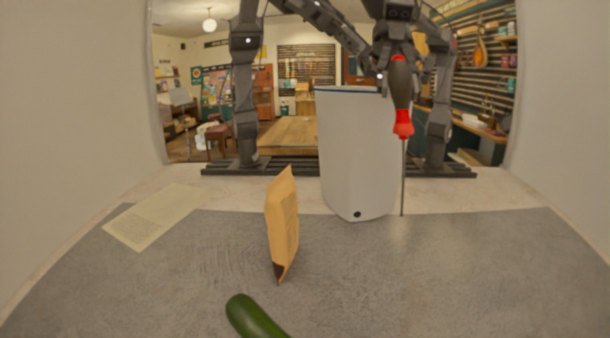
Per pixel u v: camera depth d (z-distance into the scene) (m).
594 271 0.196
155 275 0.337
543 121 0.506
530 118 0.574
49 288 0.236
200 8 3.539
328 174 0.511
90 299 0.254
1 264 0.162
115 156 0.591
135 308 0.265
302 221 0.500
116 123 0.583
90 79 0.442
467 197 0.562
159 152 0.833
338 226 0.480
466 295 0.279
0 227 0.179
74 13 0.304
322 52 5.997
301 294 0.322
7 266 0.178
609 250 0.202
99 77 0.475
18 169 0.241
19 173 0.244
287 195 0.301
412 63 0.287
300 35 5.844
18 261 0.215
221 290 0.324
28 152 0.269
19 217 0.239
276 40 5.947
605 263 0.191
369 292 0.318
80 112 0.428
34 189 0.290
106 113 0.532
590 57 0.229
